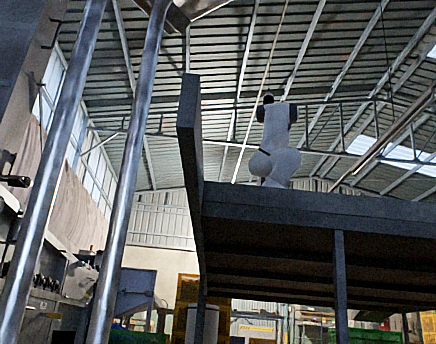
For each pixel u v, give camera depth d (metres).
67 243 6.809
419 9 6.172
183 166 0.870
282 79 7.469
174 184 11.897
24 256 0.392
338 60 7.159
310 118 9.038
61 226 6.443
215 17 5.816
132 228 11.456
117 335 3.023
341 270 1.181
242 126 9.034
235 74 7.156
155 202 11.819
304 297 3.405
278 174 1.632
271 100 4.880
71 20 5.567
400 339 3.666
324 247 1.671
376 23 6.334
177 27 0.753
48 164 0.432
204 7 0.760
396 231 1.238
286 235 1.539
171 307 10.527
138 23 5.736
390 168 10.937
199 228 1.351
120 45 6.115
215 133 9.172
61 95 0.471
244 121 8.848
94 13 0.525
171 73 6.897
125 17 5.602
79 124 7.342
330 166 11.520
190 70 6.883
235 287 2.947
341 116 8.013
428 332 6.881
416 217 1.262
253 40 6.365
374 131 9.638
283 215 1.233
